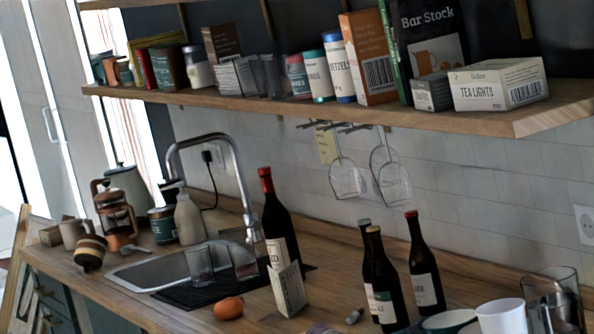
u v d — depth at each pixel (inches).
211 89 161.67
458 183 136.41
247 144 184.24
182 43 170.06
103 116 253.17
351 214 161.03
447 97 111.72
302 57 134.56
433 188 141.33
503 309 106.00
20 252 199.73
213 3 181.49
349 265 152.86
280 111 138.14
